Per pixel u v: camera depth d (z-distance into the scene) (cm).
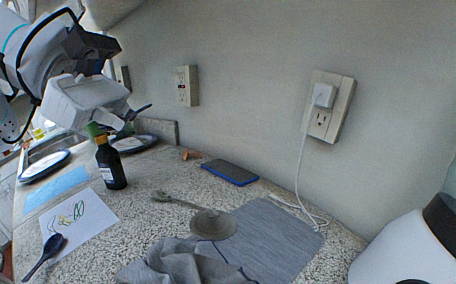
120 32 35.6
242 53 24.7
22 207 43.7
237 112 36.7
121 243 31.8
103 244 31.9
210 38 25.3
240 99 33.6
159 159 51.9
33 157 83.5
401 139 17.3
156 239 32.1
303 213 36.3
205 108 41.8
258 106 32.2
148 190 41.3
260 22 17.9
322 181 33.6
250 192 40.1
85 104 16.7
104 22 30.2
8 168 118.5
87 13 22.6
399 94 13.5
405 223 15.7
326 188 33.9
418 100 12.2
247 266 28.2
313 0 11.2
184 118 49.5
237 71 28.7
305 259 28.9
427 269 12.9
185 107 46.0
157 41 32.5
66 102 14.6
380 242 19.2
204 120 45.1
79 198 41.8
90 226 34.9
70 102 14.8
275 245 30.5
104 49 14.4
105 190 42.9
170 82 42.0
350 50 13.8
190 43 28.7
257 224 33.4
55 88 13.1
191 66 32.2
